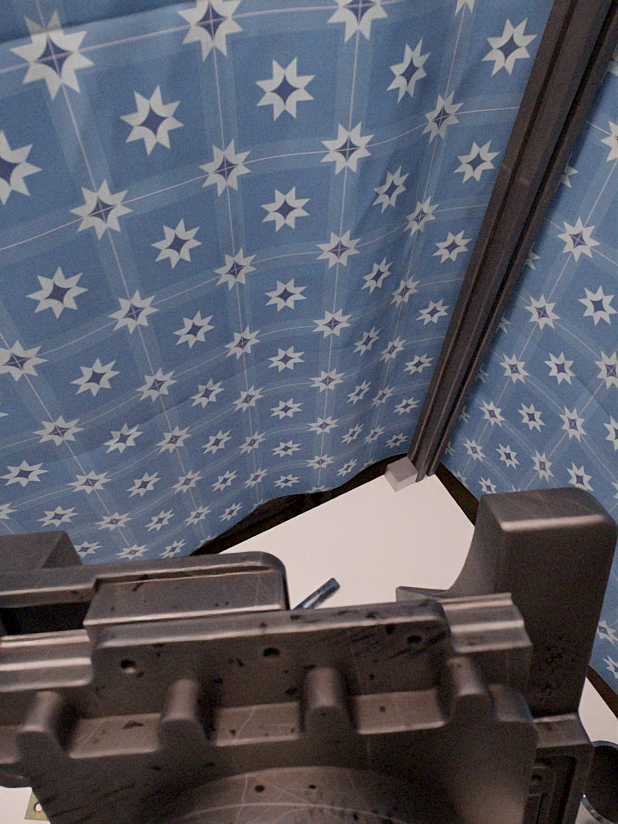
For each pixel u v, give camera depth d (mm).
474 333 481
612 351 424
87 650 84
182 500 547
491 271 430
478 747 81
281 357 472
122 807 84
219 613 82
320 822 75
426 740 80
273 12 265
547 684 111
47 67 232
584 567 97
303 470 640
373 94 310
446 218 428
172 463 492
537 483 566
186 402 444
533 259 446
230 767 81
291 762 81
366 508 679
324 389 520
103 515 489
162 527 556
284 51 280
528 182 366
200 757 79
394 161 354
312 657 79
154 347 382
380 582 627
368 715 81
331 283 415
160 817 84
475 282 457
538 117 348
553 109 329
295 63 286
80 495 453
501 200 395
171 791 83
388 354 536
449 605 87
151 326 367
